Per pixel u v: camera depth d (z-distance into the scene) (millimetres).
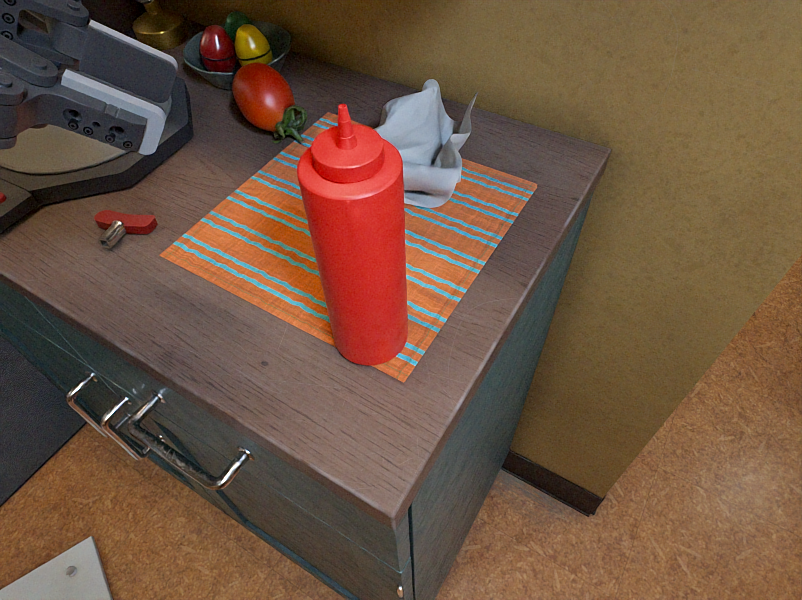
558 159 527
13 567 1111
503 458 1078
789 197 481
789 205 486
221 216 488
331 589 1070
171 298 431
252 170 529
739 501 1155
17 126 193
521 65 528
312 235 301
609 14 455
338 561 725
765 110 443
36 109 199
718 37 425
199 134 568
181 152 550
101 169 504
